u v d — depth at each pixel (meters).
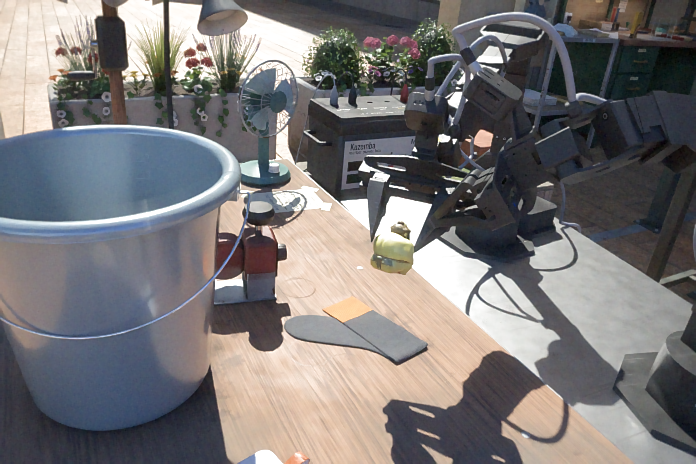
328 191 1.588
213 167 0.616
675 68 4.797
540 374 0.782
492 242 1.106
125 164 0.669
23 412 0.593
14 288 0.474
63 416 0.560
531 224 1.182
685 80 4.735
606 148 0.492
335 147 1.485
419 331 0.786
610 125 0.482
